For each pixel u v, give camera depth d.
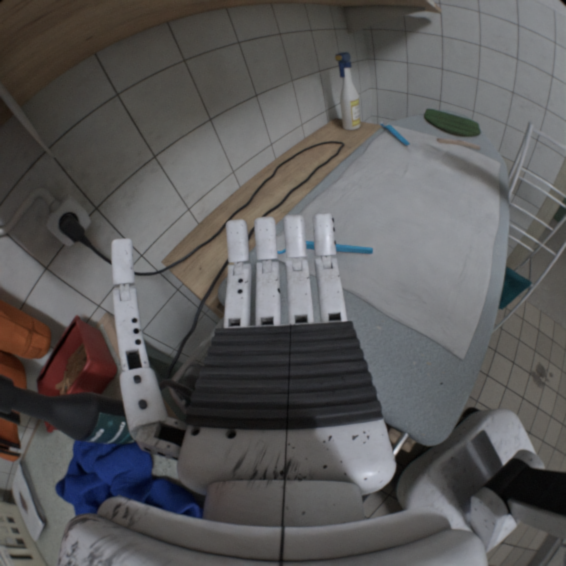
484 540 0.219
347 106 0.553
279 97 0.500
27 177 0.193
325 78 0.568
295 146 0.624
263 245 0.153
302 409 0.075
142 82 0.260
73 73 0.157
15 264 0.227
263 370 0.093
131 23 0.133
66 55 0.100
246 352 0.105
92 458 0.207
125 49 0.194
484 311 0.249
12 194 0.181
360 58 0.618
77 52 0.115
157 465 0.240
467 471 0.516
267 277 0.150
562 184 0.408
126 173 0.341
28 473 0.225
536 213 0.607
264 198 0.511
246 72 0.392
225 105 0.413
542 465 0.203
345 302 0.312
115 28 0.120
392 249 0.336
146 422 0.074
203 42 0.280
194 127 0.394
